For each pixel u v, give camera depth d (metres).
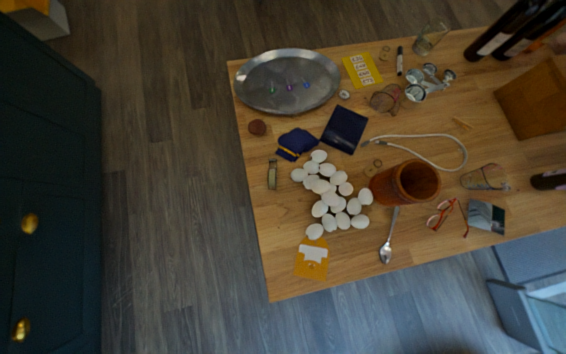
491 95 0.716
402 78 0.714
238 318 1.249
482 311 1.330
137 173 1.438
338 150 0.634
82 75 1.381
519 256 1.424
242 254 1.341
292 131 0.625
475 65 0.745
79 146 1.259
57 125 1.150
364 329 1.269
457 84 0.720
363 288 1.327
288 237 0.561
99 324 1.193
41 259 0.948
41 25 1.572
